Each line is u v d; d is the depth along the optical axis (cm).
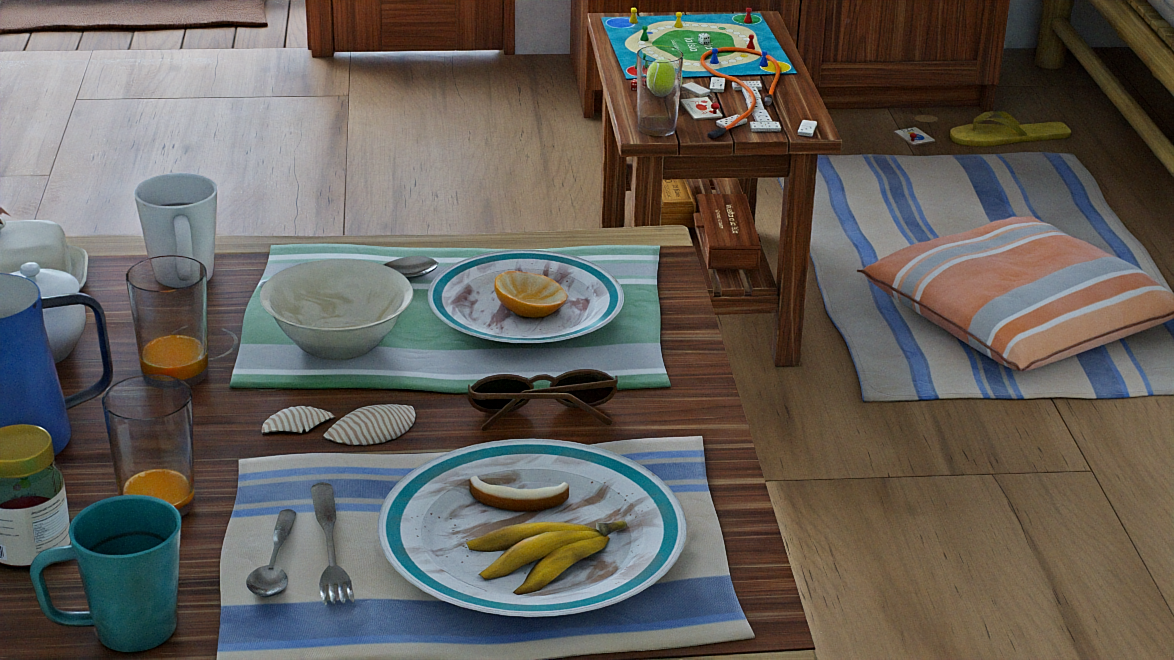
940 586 291.9
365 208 398.3
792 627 160.5
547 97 450.3
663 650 157.6
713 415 188.7
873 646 279.3
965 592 290.8
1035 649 279.5
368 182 409.0
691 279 212.7
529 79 459.4
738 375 344.0
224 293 207.8
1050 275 351.5
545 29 470.5
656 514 170.3
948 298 350.6
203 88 450.7
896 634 281.8
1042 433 329.5
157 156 418.0
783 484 314.6
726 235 346.7
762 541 170.9
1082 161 425.7
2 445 162.0
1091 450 325.2
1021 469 319.8
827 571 294.6
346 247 216.9
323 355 194.4
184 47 472.4
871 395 338.0
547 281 205.3
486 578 163.6
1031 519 307.5
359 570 165.7
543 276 205.5
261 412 187.5
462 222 393.7
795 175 328.9
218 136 427.6
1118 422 333.0
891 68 438.8
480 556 166.7
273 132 430.1
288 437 183.7
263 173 411.8
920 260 359.2
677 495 176.2
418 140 428.0
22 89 448.0
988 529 304.9
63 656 155.4
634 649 157.3
